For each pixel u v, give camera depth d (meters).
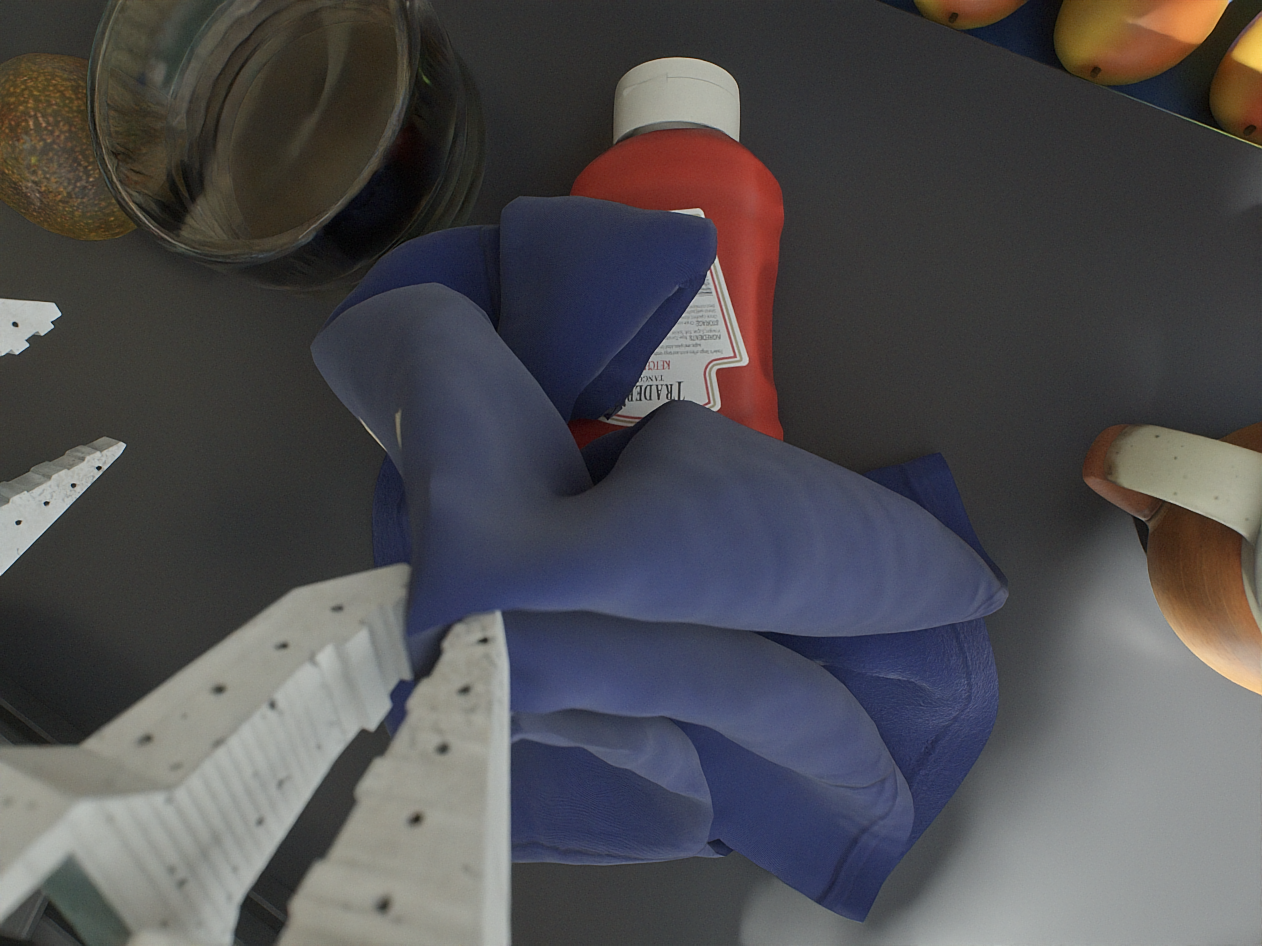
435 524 0.123
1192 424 0.284
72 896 0.090
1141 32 0.440
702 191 0.272
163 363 0.380
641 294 0.254
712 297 0.271
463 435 0.149
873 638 0.283
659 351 0.275
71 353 0.391
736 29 0.324
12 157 0.310
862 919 0.290
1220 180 0.284
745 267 0.270
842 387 0.311
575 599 0.129
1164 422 0.286
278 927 0.339
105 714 0.381
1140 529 0.287
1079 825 0.288
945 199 0.304
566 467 0.220
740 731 0.205
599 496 0.159
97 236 0.345
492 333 0.221
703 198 0.272
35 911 0.331
